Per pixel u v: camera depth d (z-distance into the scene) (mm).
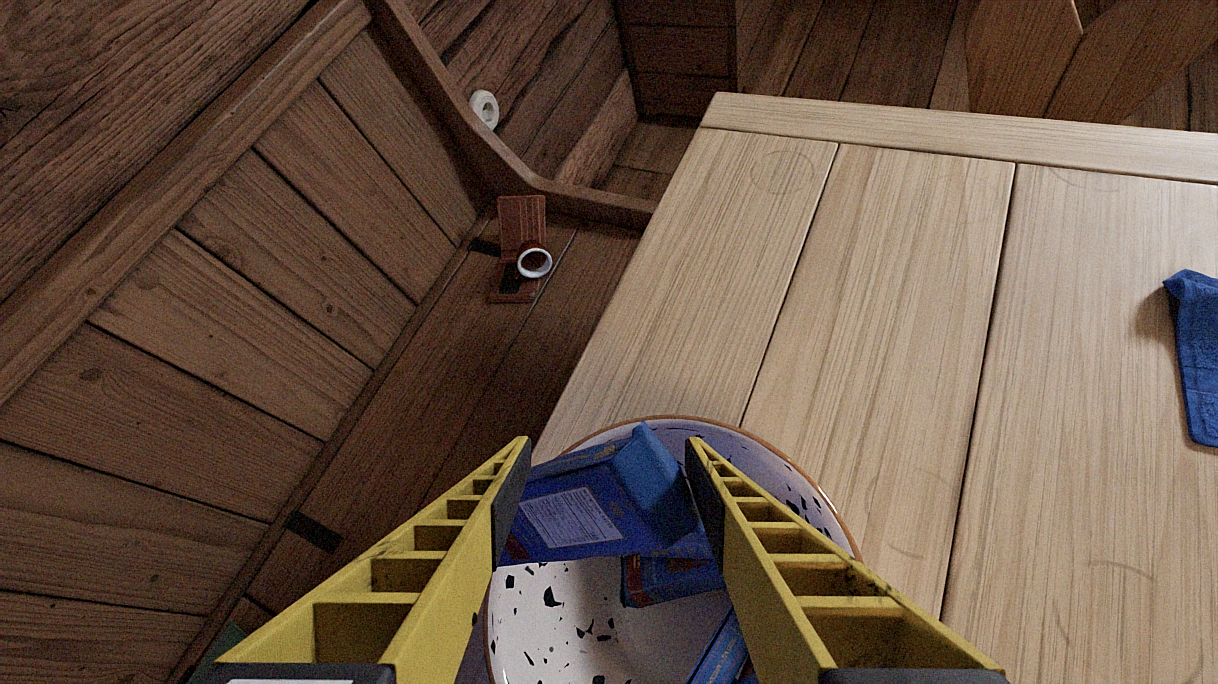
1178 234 470
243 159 726
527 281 998
